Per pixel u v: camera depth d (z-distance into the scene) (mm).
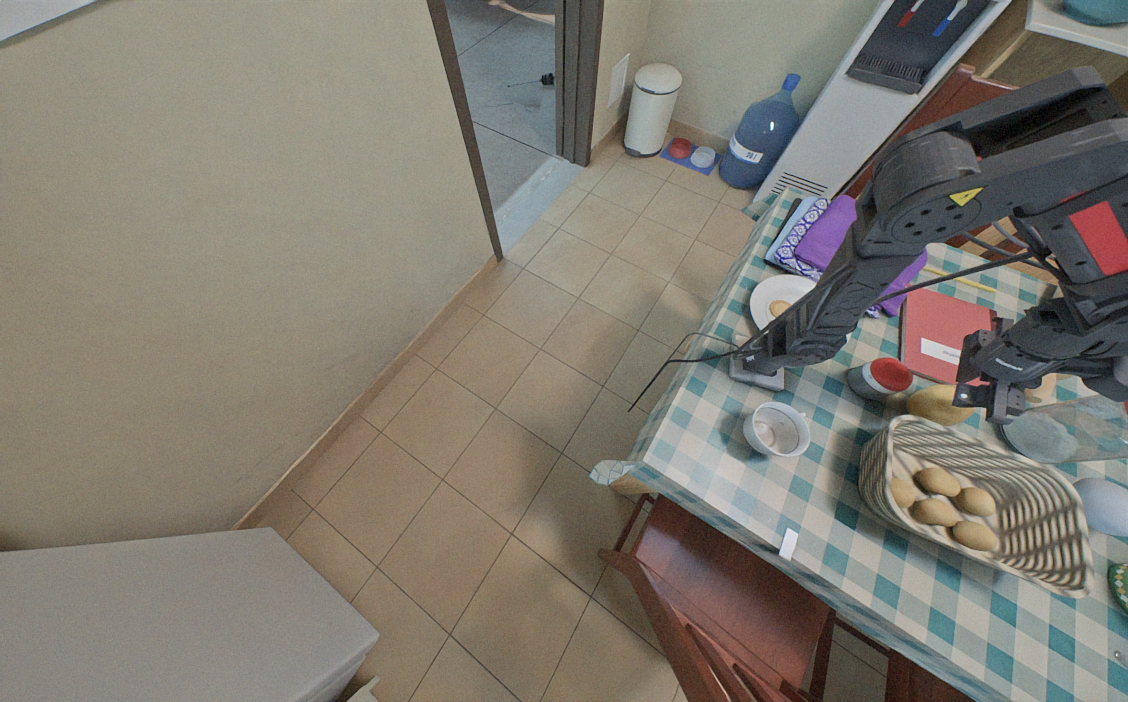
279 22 611
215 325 768
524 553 1141
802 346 487
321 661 807
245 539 1011
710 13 1588
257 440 1018
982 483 527
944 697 655
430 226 1166
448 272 1378
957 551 473
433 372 1426
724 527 573
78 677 516
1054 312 379
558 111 1780
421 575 1118
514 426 1324
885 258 326
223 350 809
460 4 2844
